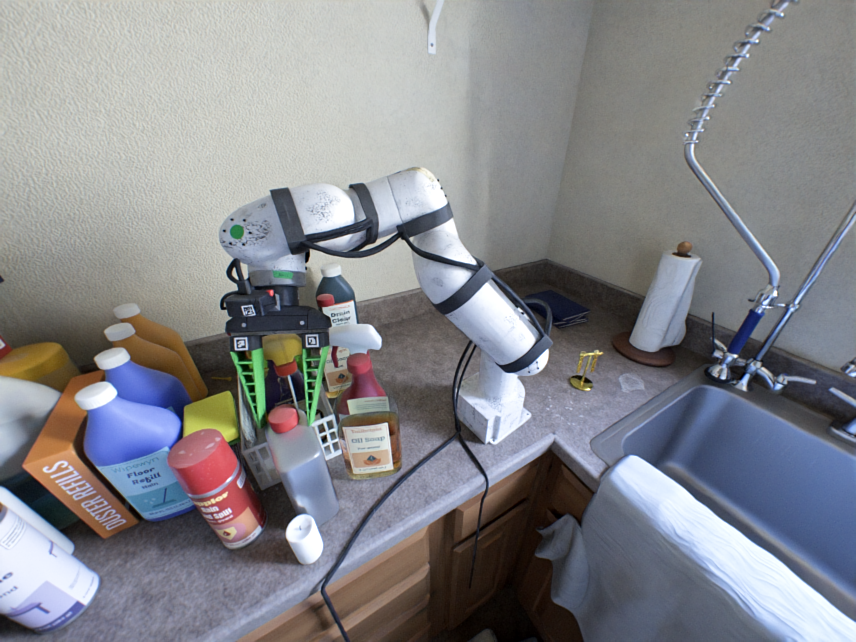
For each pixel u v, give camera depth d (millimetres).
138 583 418
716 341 788
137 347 538
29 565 337
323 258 853
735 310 806
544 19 865
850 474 598
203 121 611
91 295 641
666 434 814
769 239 717
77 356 674
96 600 401
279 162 705
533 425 663
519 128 982
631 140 925
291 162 717
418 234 429
